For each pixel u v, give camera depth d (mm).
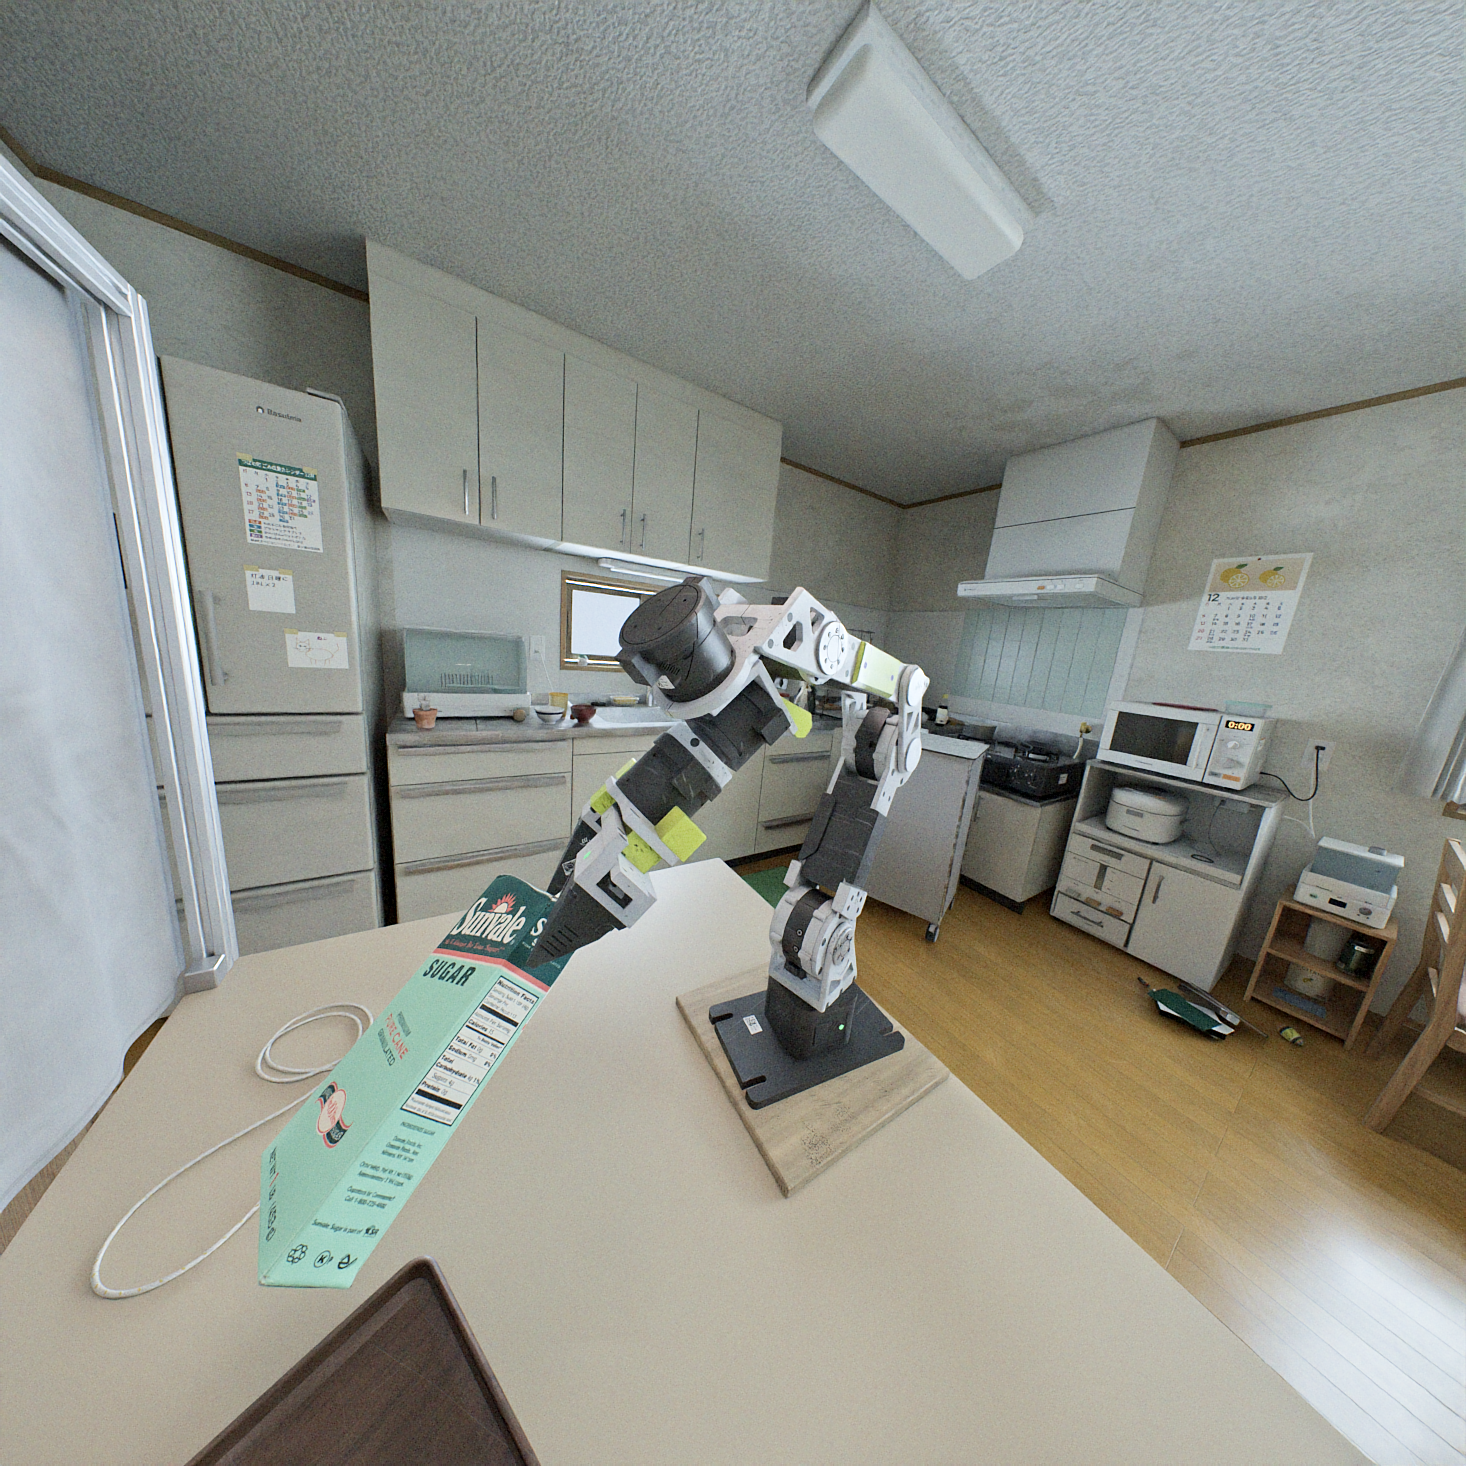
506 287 1579
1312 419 1847
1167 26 798
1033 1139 1229
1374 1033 1622
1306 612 1879
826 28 842
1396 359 1521
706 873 918
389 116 1064
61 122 1151
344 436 1266
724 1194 391
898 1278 348
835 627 343
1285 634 1925
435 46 924
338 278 1613
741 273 1422
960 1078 1388
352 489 1349
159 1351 283
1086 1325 333
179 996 1298
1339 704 1817
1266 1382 314
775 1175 403
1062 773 2299
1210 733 1835
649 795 297
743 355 1831
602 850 231
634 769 311
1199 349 1561
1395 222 1087
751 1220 375
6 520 346
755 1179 404
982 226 1106
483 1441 261
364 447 1766
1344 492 1791
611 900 232
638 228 1298
